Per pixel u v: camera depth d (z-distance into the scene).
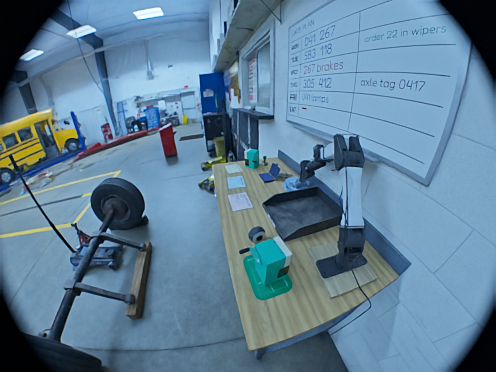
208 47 8.138
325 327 0.772
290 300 0.435
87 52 5.267
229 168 1.242
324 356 0.814
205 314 1.125
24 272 1.025
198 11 6.067
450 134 0.256
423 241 0.375
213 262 1.570
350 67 0.512
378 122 0.475
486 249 0.184
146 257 1.486
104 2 3.280
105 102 7.882
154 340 0.896
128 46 6.612
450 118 0.240
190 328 1.017
